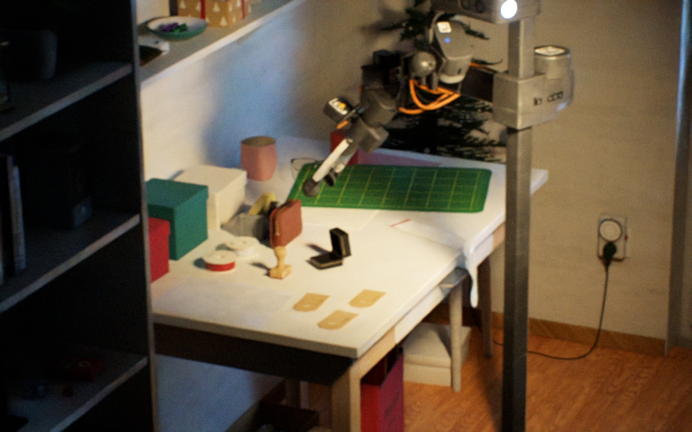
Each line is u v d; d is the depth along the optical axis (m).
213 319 3.977
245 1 4.481
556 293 5.619
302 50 5.142
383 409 4.852
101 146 3.823
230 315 3.993
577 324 5.625
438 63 3.821
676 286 5.547
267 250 4.317
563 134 5.447
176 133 4.586
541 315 5.662
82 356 3.947
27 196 3.759
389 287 4.118
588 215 5.498
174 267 4.233
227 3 4.391
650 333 5.541
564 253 5.567
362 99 4.093
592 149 5.426
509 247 3.942
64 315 3.998
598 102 5.373
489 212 4.517
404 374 5.400
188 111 4.624
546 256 5.593
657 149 5.349
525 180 3.889
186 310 4.019
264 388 5.220
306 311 4.004
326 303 4.045
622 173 5.414
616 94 5.344
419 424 5.170
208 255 4.230
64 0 3.591
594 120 5.396
